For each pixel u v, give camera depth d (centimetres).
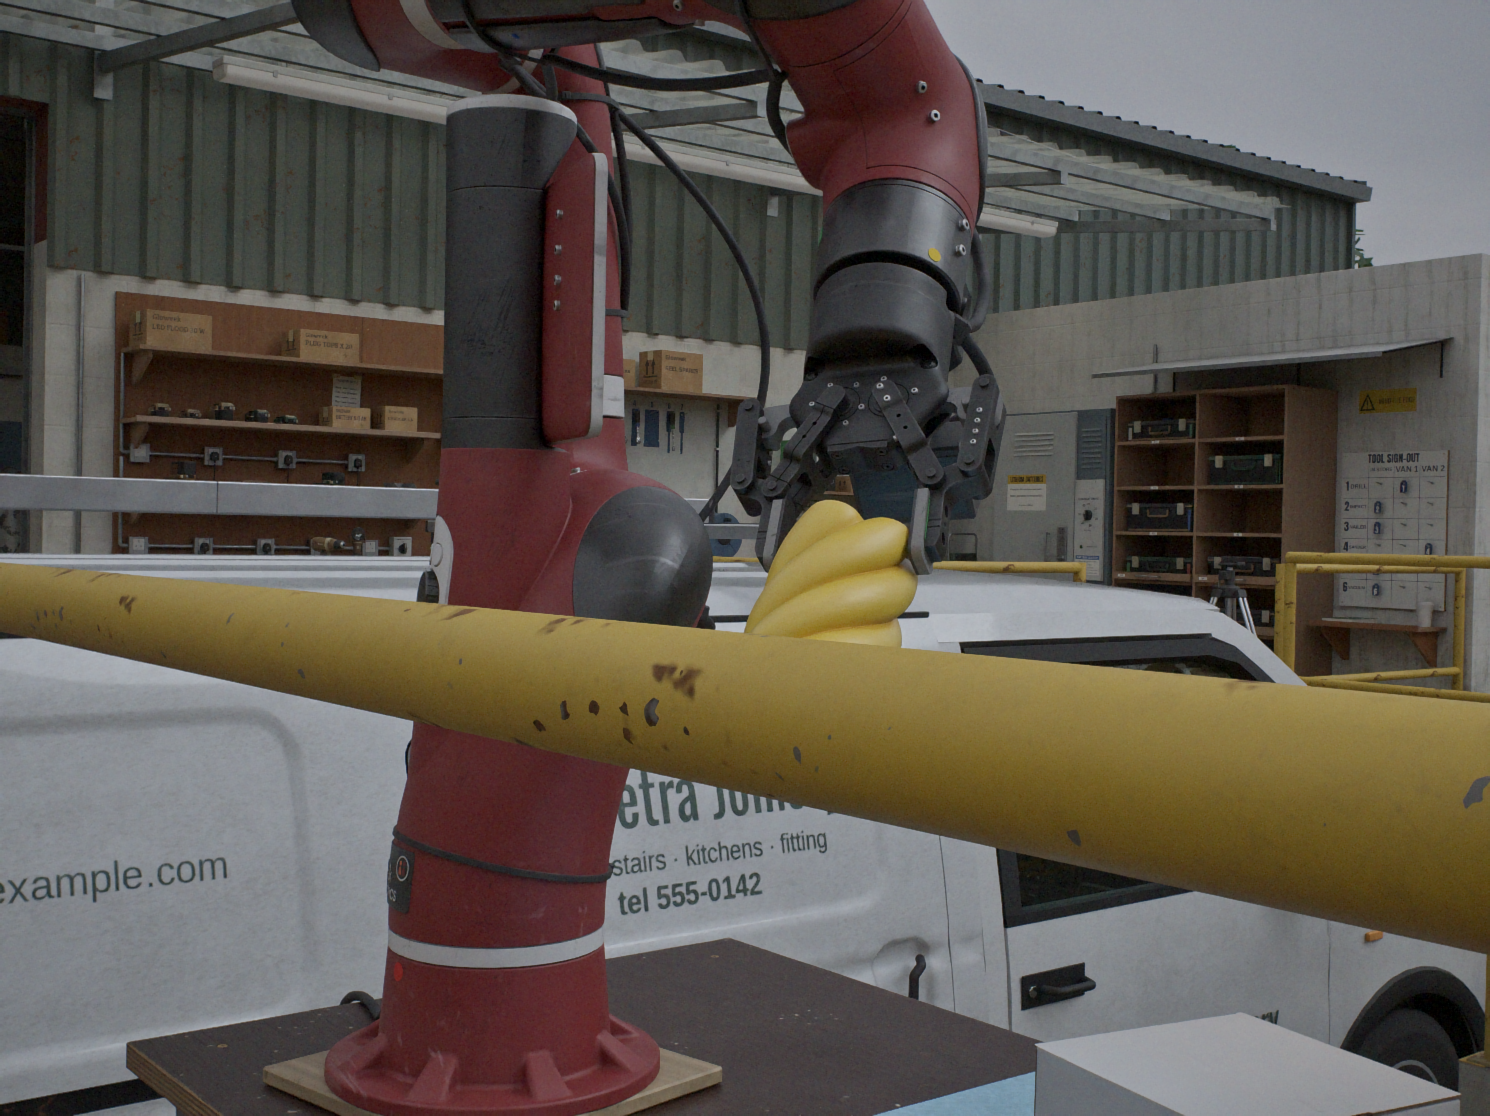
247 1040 113.2
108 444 749.3
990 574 371.7
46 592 99.7
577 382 94.4
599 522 103.1
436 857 99.1
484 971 98.3
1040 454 960.9
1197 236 1245.7
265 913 224.4
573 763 98.6
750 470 83.2
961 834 41.3
